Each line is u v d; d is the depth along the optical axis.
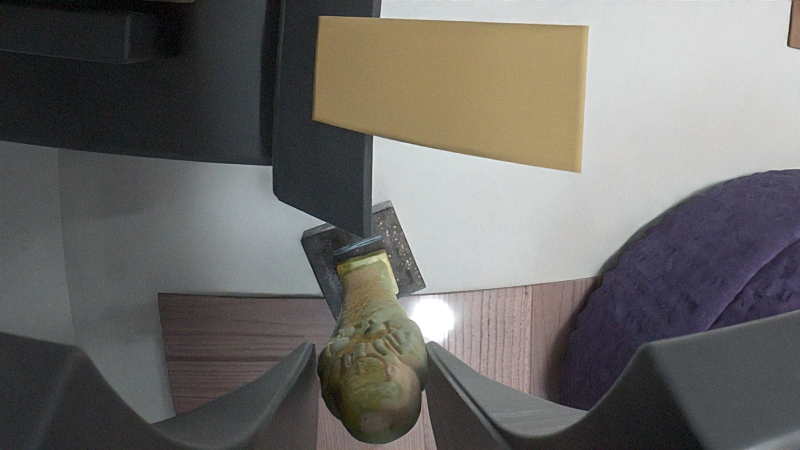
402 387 0.086
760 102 0.270
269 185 0.166
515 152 0.093
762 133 0.269
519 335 0.201
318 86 0.117
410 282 0.170
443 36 0.101
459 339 0.190
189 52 0.141
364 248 0.166
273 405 0.062
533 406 0.070
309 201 0.115
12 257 0.116
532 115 0.093
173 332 0.141
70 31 0.090
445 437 0.089
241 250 0.159
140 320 0.137
